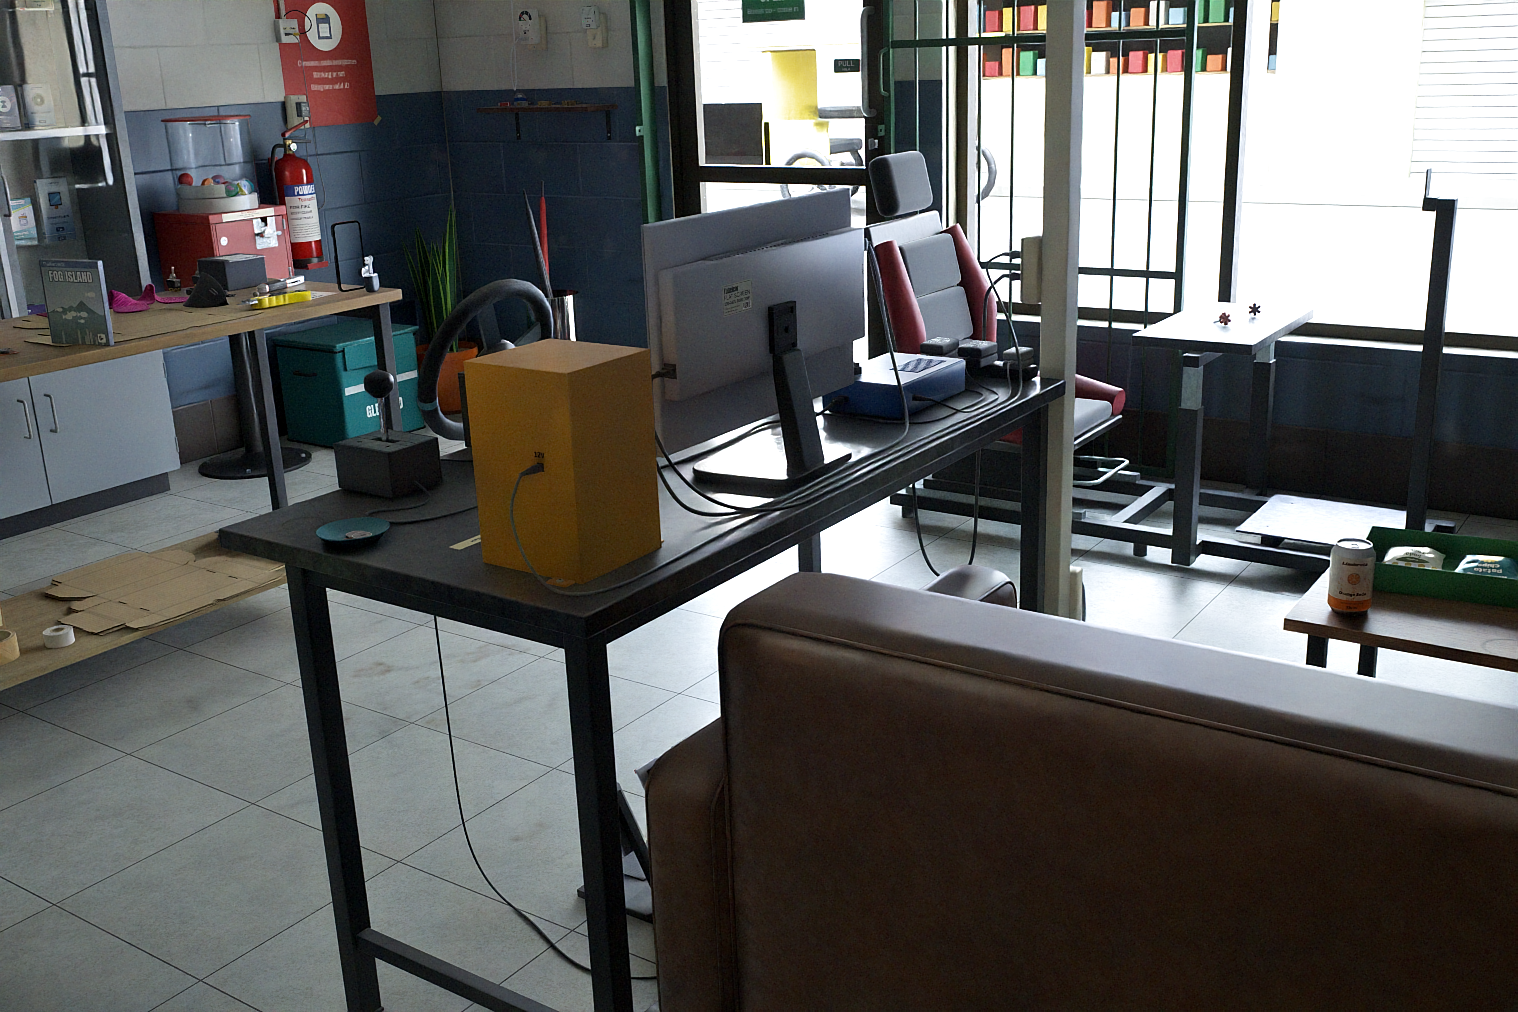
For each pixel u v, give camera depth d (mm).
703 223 1951
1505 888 1127
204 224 4718
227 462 5097
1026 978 1407
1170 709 1274
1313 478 4348
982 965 1437
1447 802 1144
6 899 2498
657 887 1671
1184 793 1263
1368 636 2301
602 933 1778
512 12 5595
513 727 3060
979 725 1367
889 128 4752
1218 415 4461
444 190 6016
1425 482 3627
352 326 5499
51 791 2867
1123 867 1313
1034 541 2686
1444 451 4119
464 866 2543
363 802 2776
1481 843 1132
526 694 3215
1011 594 2165
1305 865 1214
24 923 2426
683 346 1909
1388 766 1170
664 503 2007
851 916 1518
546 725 3063
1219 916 1269
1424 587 2426
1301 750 1210
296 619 1967
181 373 5139
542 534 1730
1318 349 4241
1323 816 1198
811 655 1468
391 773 2884
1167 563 3844
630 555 1782
